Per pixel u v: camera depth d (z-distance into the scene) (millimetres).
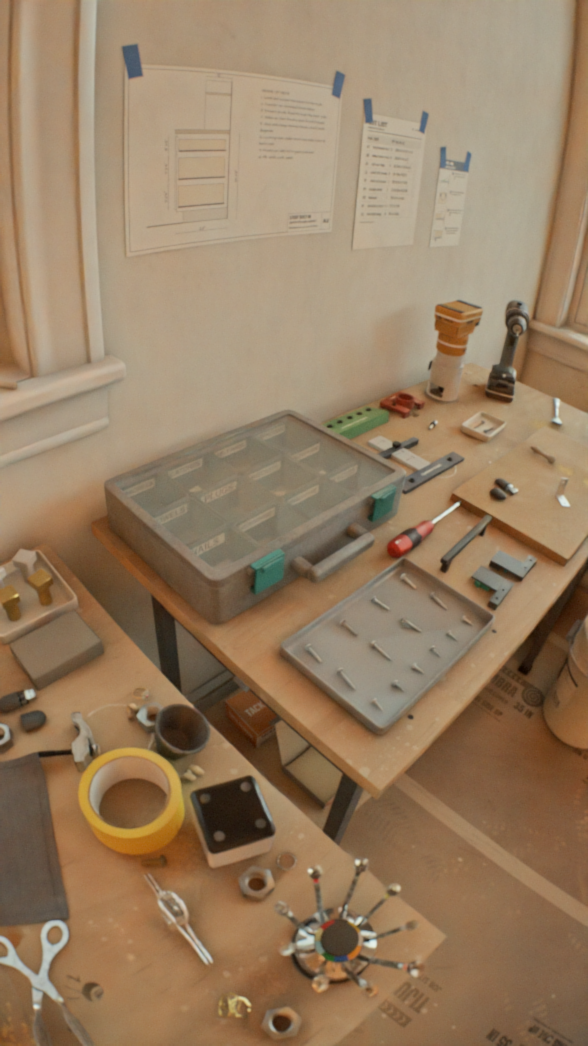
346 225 1006
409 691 662
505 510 952
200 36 617
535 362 1918
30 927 407
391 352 1313
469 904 1120
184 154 714
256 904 452
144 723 596
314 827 522
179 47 610
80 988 365
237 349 979
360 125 895
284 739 1096
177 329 871
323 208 944
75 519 910
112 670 672
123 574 1049
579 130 1394
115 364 773
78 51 515
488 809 1340
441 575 839
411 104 947
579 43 1216
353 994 377
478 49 979
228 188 794
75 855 477
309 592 801
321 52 753
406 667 692
